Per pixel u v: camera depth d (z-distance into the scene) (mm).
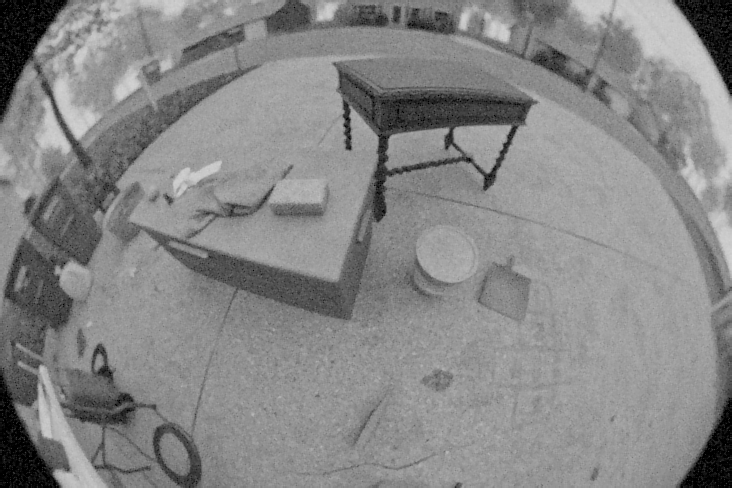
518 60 8606
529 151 1867
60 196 570
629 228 1386
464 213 1347
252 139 1842
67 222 713
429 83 691
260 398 778
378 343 941
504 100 779
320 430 724
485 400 779
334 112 2080
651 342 721
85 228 971
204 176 732
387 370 877
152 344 825
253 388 799
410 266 1146
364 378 857
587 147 2296
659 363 585
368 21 13298
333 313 897
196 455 543
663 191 2372
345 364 889
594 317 937
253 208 611
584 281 1079
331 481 588
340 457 659
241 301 1021
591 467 389
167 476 396
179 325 915
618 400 589
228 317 971
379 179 995
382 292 1071
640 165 2768
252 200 604
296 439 691
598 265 1143
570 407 675
